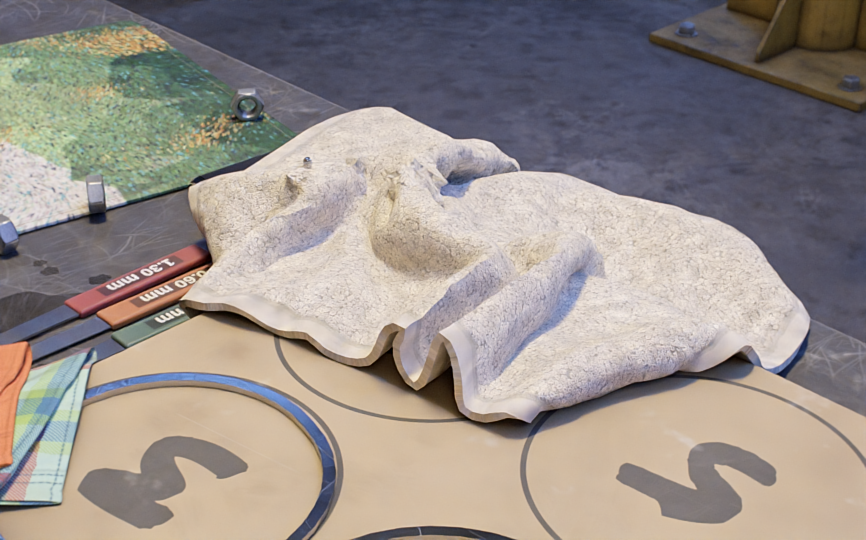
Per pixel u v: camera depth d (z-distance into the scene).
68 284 0.729
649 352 0.594
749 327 0.689
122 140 0.872
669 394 0.600
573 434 0.575
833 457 0.564
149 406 0.587
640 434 0.575
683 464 0.559
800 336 0.678
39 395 0.579
